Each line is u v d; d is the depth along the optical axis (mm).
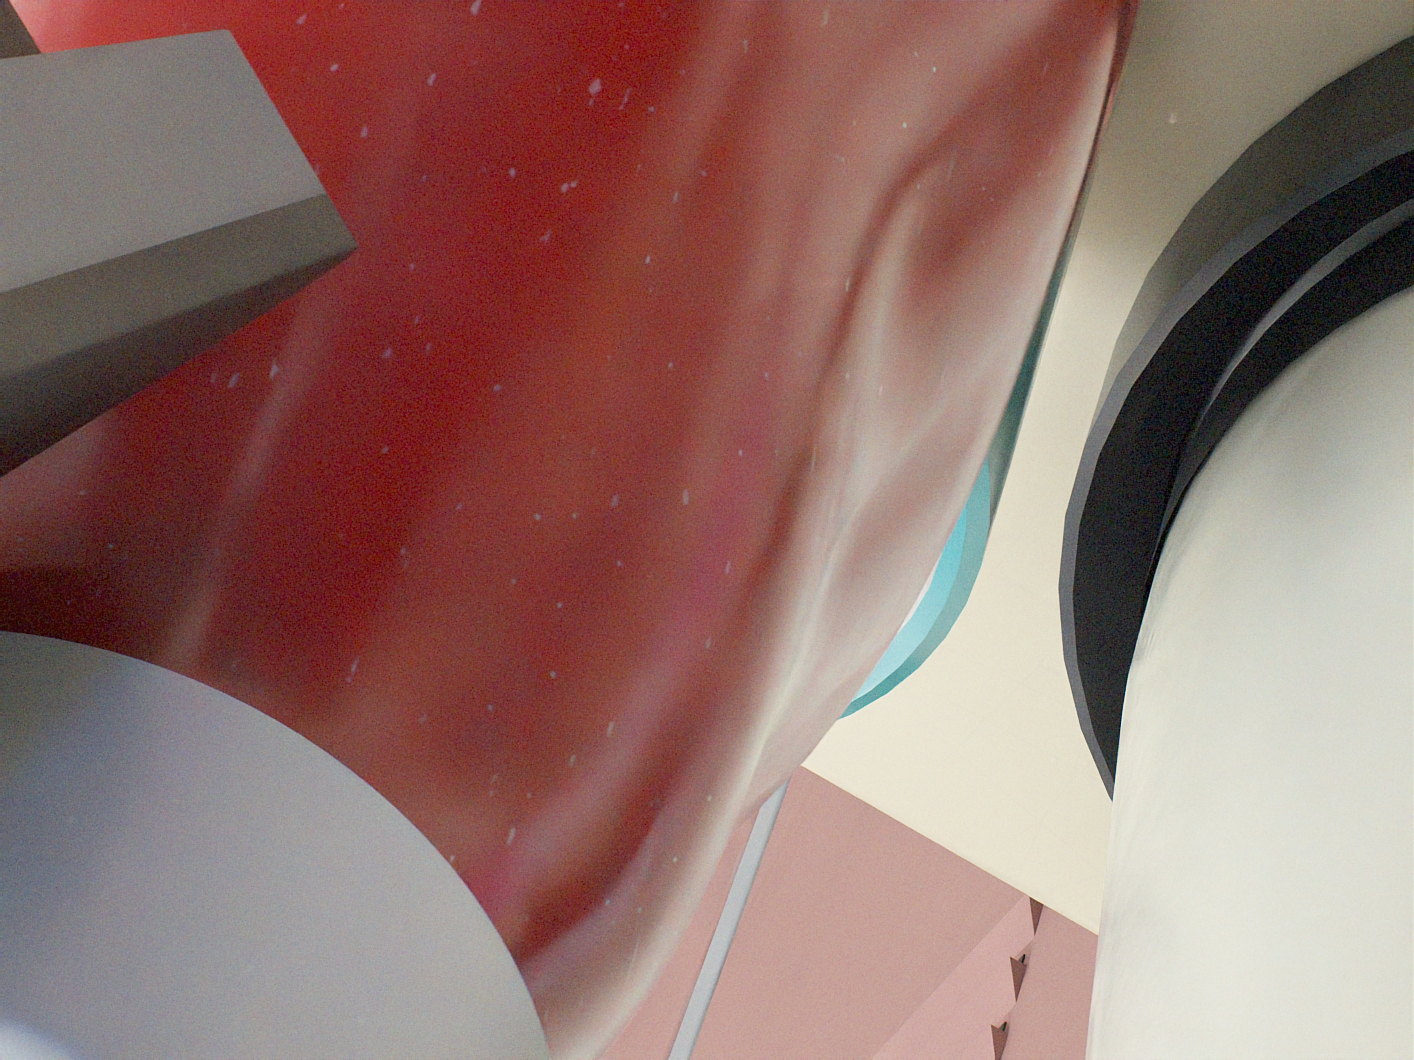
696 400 117
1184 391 433
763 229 121
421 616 107
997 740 503
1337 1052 326
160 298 82
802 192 124
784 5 125
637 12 121
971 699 499
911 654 360
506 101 117
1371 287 404
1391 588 364
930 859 759
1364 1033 325
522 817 107
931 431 150
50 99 82
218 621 103
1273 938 343
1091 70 151
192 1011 88
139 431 107
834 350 126
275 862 94
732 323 119
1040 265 155
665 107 120
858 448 134
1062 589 452
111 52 88
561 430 112
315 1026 91
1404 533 368
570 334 114
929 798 514
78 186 81
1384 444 381
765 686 122
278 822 95
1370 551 370
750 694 120
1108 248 446
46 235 78
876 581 152
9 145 79
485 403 111
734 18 123
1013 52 141
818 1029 770
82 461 106
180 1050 87
